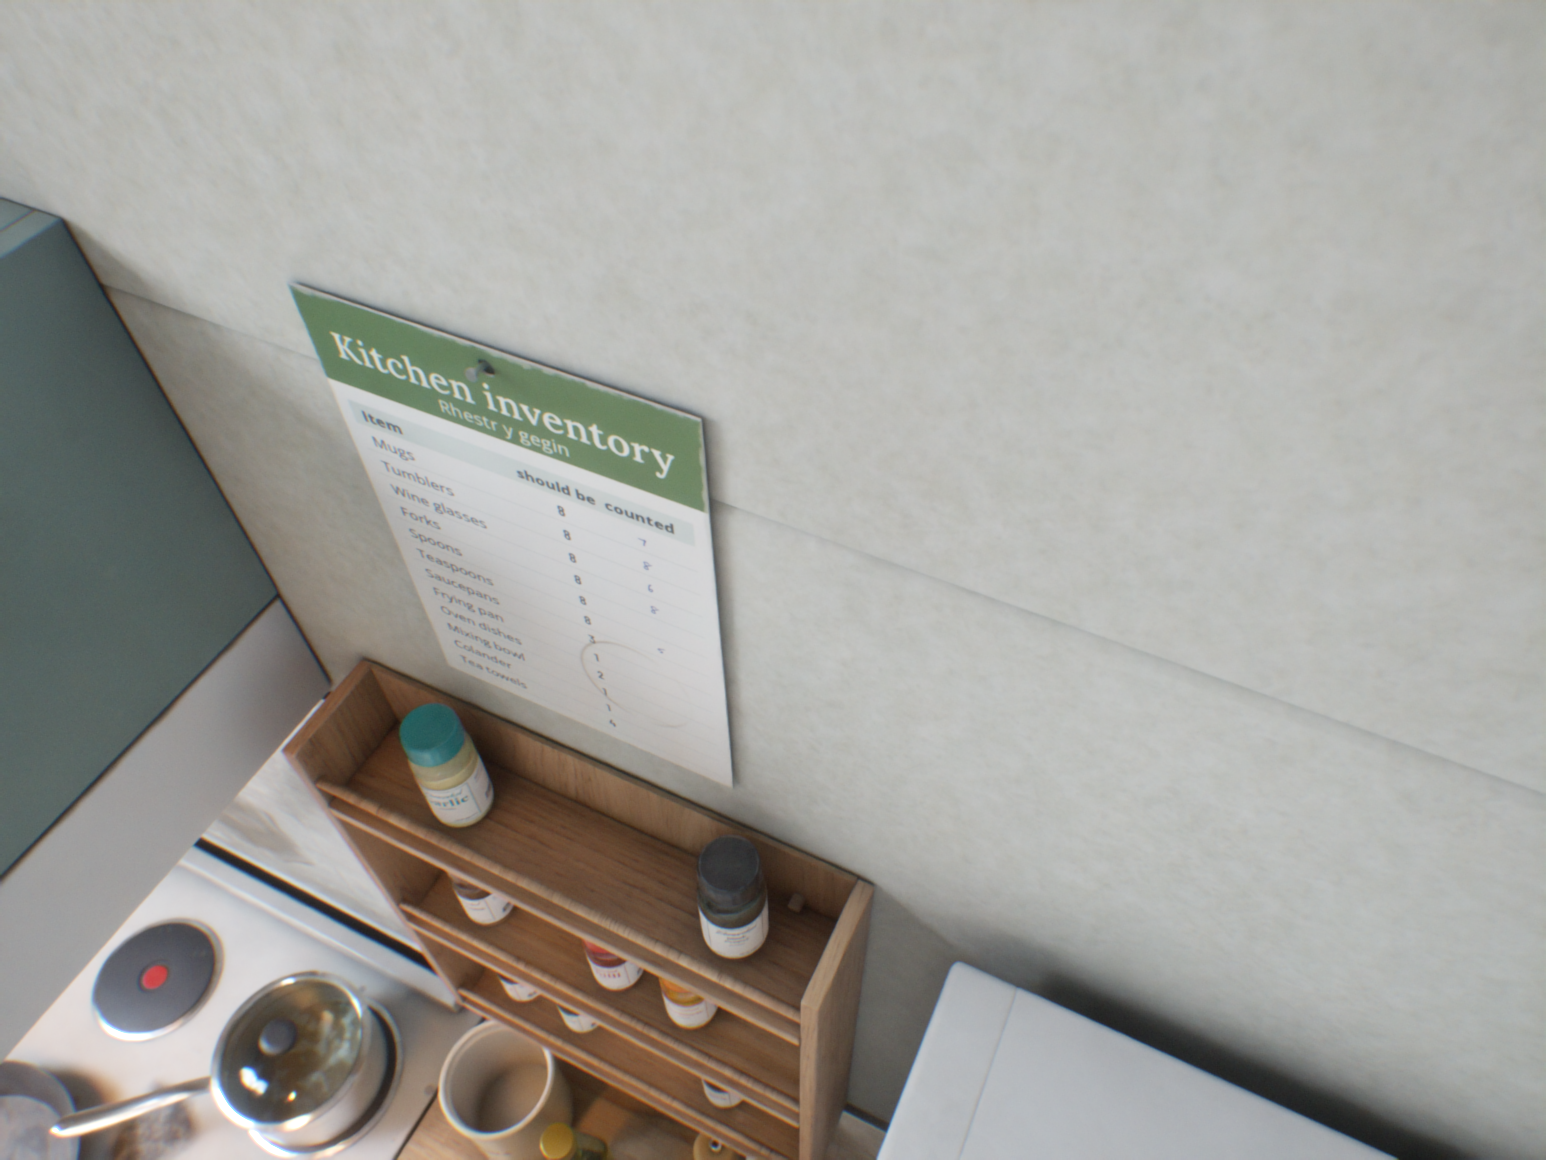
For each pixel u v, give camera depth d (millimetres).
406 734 712
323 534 676
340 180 434
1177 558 382
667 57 329
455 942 944
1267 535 358
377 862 880
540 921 955
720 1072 877
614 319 422
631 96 345
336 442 586
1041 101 289
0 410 547
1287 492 343
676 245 381
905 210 331
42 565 597
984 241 326
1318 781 433
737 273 378
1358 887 471
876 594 473
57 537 599
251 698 782
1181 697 433
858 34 298
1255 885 503
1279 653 393
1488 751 383
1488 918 447
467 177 402
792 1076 874
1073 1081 590
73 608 623
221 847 1584
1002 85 290
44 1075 1313
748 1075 846
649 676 609
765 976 715
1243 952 550
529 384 467
